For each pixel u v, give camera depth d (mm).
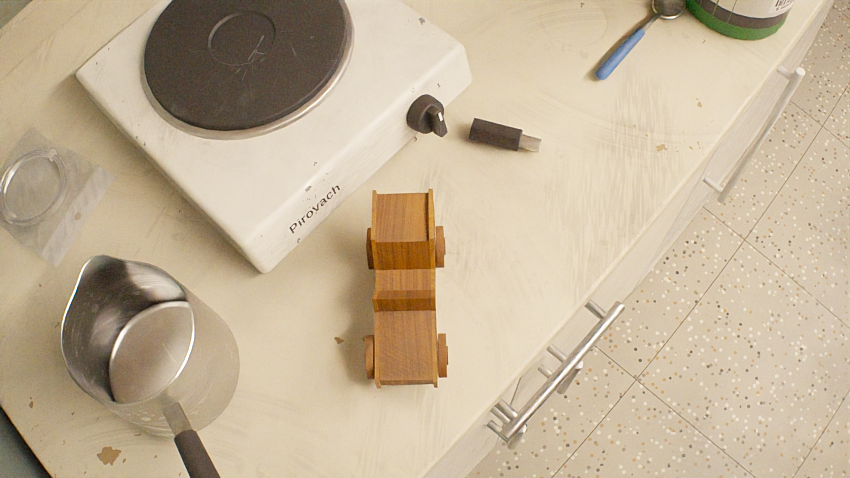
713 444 1412
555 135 674
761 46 713
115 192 664
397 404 581
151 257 636
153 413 504
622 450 1418
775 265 1564
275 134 615
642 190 650
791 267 1561
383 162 649
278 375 592
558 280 619
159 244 641
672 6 730
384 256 578
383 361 561
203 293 622
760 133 933
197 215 652
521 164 663
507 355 594
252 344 603
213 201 592
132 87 641
